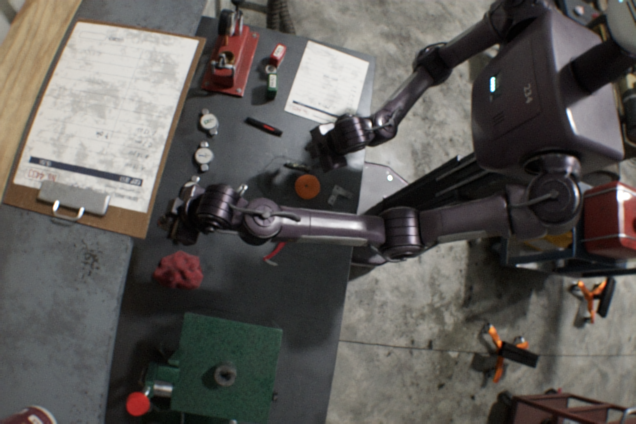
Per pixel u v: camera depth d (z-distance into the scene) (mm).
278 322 981
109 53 493
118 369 866
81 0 502
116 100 483
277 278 1003
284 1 2053
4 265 411
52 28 450
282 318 985
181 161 1005
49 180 437
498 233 627
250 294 980
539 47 566
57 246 435
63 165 451
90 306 431
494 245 2131
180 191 990
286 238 642
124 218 459
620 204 1318
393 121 779
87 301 431
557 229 557
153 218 961
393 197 1720
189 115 1034
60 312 420
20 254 420
